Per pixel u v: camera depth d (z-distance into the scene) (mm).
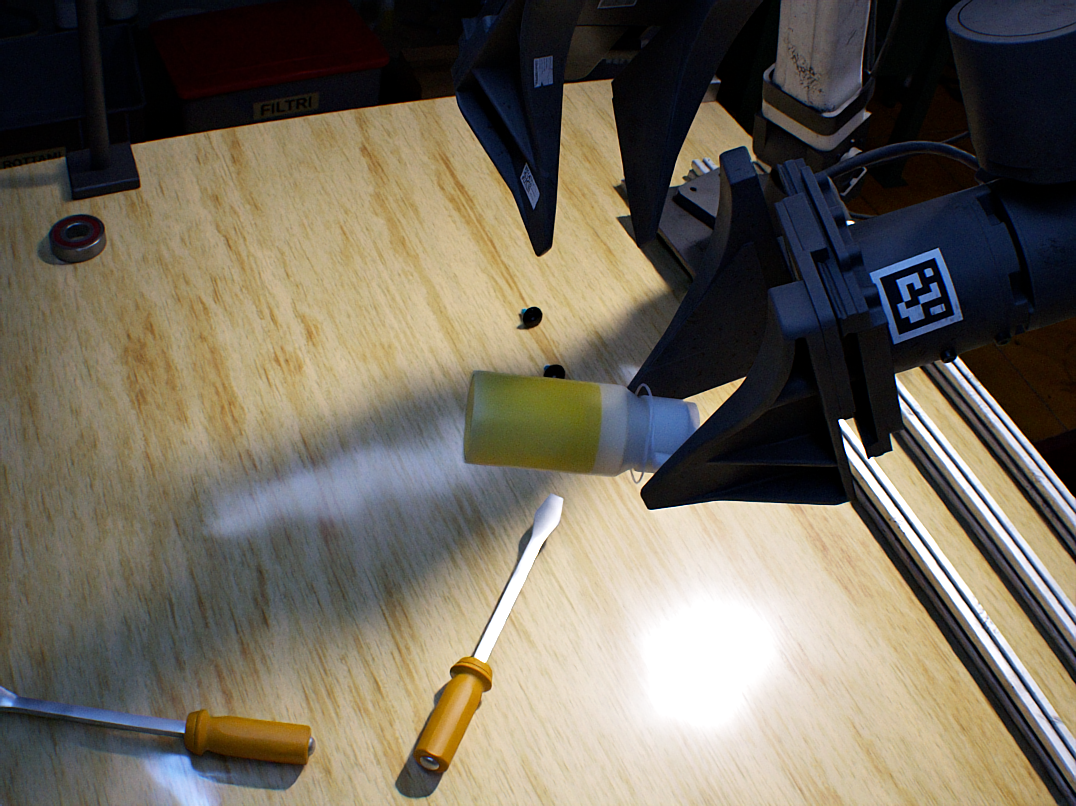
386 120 1044
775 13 2149
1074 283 366
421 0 2477
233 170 961
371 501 741
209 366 801
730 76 2943
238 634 658
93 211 899
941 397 895
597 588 721
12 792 561
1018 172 353
